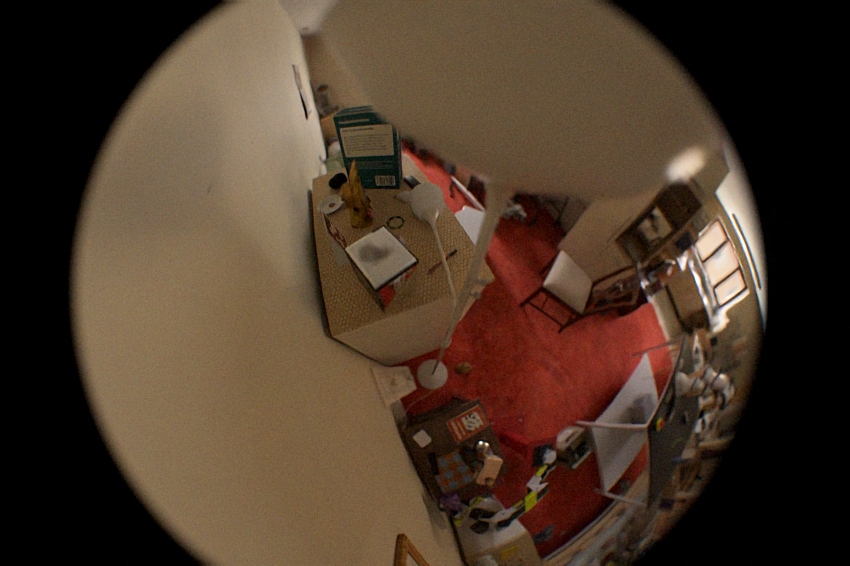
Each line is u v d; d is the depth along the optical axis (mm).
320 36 981
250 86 190
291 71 536
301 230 552
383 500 297
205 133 108
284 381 236
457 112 58
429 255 598
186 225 107
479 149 76
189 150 88
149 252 57
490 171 99
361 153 584
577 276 1419
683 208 537
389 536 196
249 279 230
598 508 690
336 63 1539
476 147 75
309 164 885
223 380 123
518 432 1337
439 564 211
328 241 619
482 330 1754
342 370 525
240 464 85
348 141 537
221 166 165
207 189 140
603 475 817
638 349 1584
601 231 1408
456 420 897
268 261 303
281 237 386
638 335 1668
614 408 1140
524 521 871
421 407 1470
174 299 87
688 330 1520
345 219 661
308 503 125
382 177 682
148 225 53
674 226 701
